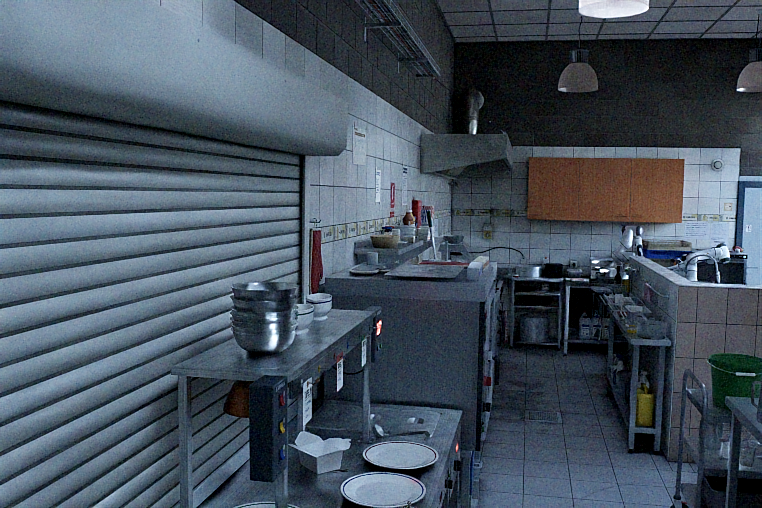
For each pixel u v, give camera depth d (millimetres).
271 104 2114
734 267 8309
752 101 8340
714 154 8465
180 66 1556
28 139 1341
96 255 1574
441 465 2488
